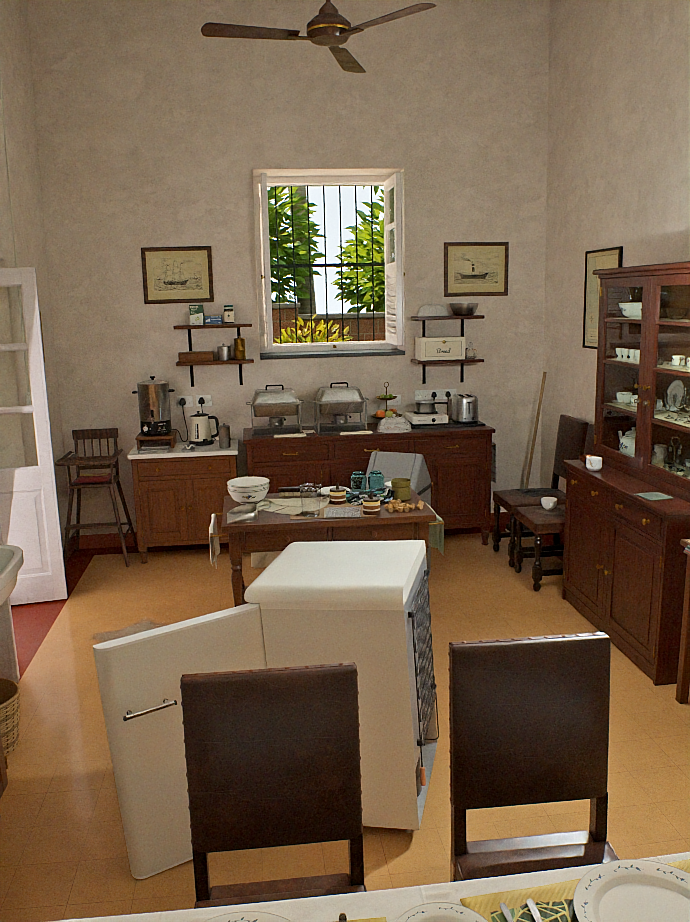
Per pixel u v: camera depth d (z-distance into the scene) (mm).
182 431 5864
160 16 5266
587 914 1288
